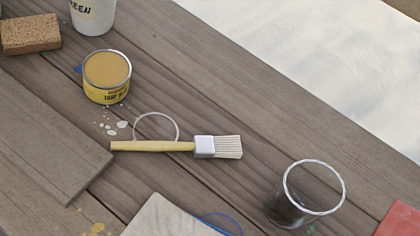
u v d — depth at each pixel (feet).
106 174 1.975
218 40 2.288
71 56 2.240
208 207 1.915
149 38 2.290
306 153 2.027
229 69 2.214
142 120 2.091
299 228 1.882
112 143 1.970
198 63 2.228
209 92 2.158
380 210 1.918
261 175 1.981
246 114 2.109
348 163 2.008
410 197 1.943
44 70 2.201
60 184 1.879
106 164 1.928
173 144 1.967
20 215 1.895
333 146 2.043
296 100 2.143
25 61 2.222
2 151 1.944
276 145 2.046
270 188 1.956
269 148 2.036
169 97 2.145
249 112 2.113
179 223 1.832
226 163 2.004
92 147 1.952
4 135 1.973
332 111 2.119
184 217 1.830
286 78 2.195
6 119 2.006
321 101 2.142
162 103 2.130
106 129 2.068
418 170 1.997
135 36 2.295
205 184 1.969
